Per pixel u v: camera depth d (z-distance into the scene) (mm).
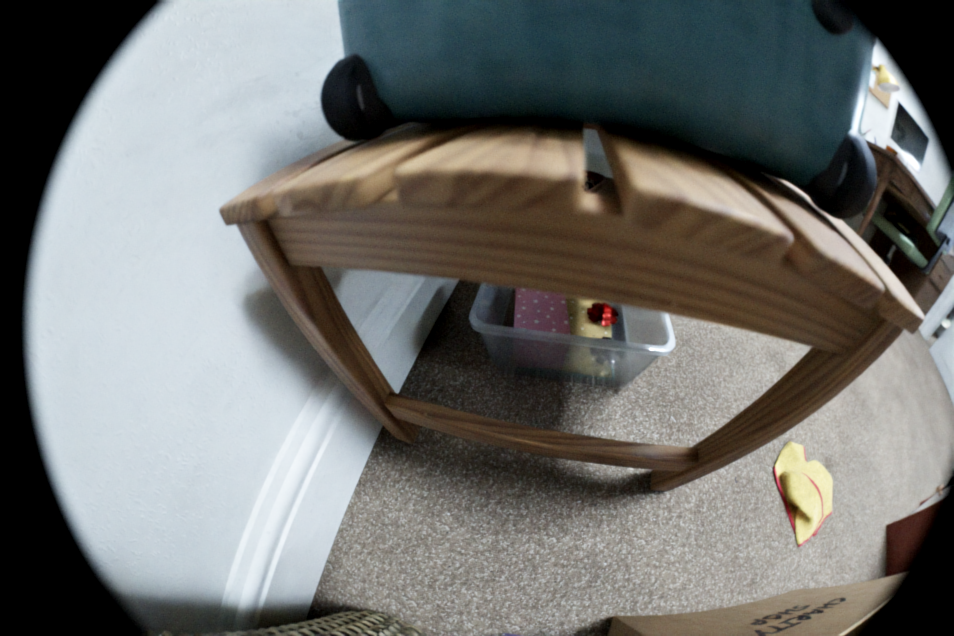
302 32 123
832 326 82
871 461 225
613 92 96
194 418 139
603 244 101
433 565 293
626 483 366
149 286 93
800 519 229
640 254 99
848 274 52
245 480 188
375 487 372
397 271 141
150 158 62
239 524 165
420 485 379
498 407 471
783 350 507
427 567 290
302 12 104
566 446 282
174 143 77
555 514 345
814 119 52
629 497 350
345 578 261
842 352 88
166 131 65
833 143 54
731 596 193
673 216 72
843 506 202
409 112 131
